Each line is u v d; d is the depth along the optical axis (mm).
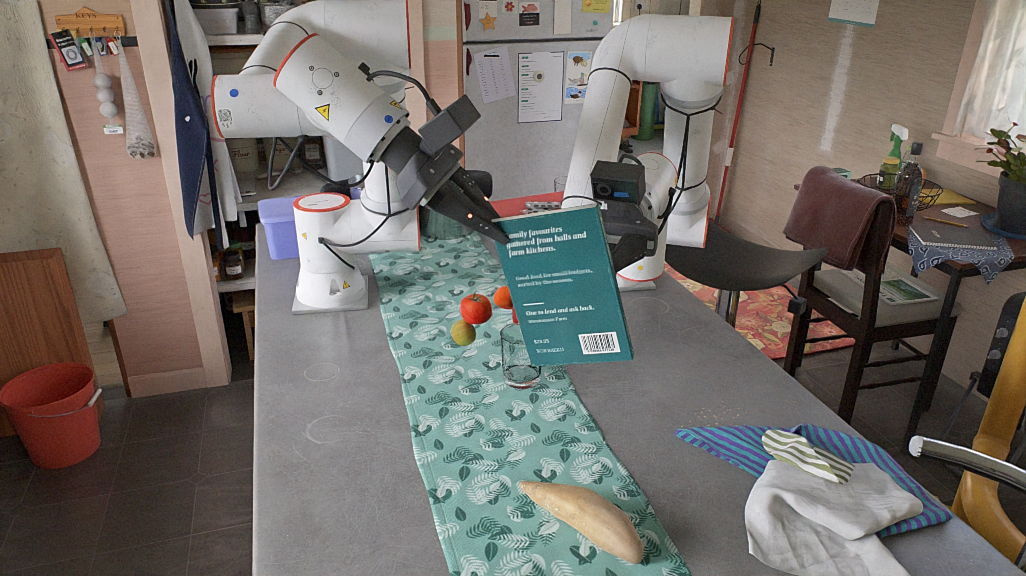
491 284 1701
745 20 4061
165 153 2524
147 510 2311
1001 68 2735
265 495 1062
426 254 1855
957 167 2885
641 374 1361
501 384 1326
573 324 914
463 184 885
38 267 2438
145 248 2653
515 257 895
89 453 2538
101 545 2178
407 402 1273
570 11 3083
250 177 3112
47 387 2580
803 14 3614
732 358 1415
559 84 3206
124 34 2349
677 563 953
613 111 1261
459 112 821
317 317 1551
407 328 1510
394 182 1466
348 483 1087
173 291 2748
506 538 990
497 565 947
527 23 3056
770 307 3585
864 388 2696
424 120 2743
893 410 2831
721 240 2320
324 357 1406
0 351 2513
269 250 1872
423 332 1495
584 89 3250
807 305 2899
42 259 2436
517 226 875
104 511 2305
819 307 2797
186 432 2670
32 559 2128
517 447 1164
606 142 1238
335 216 1514
